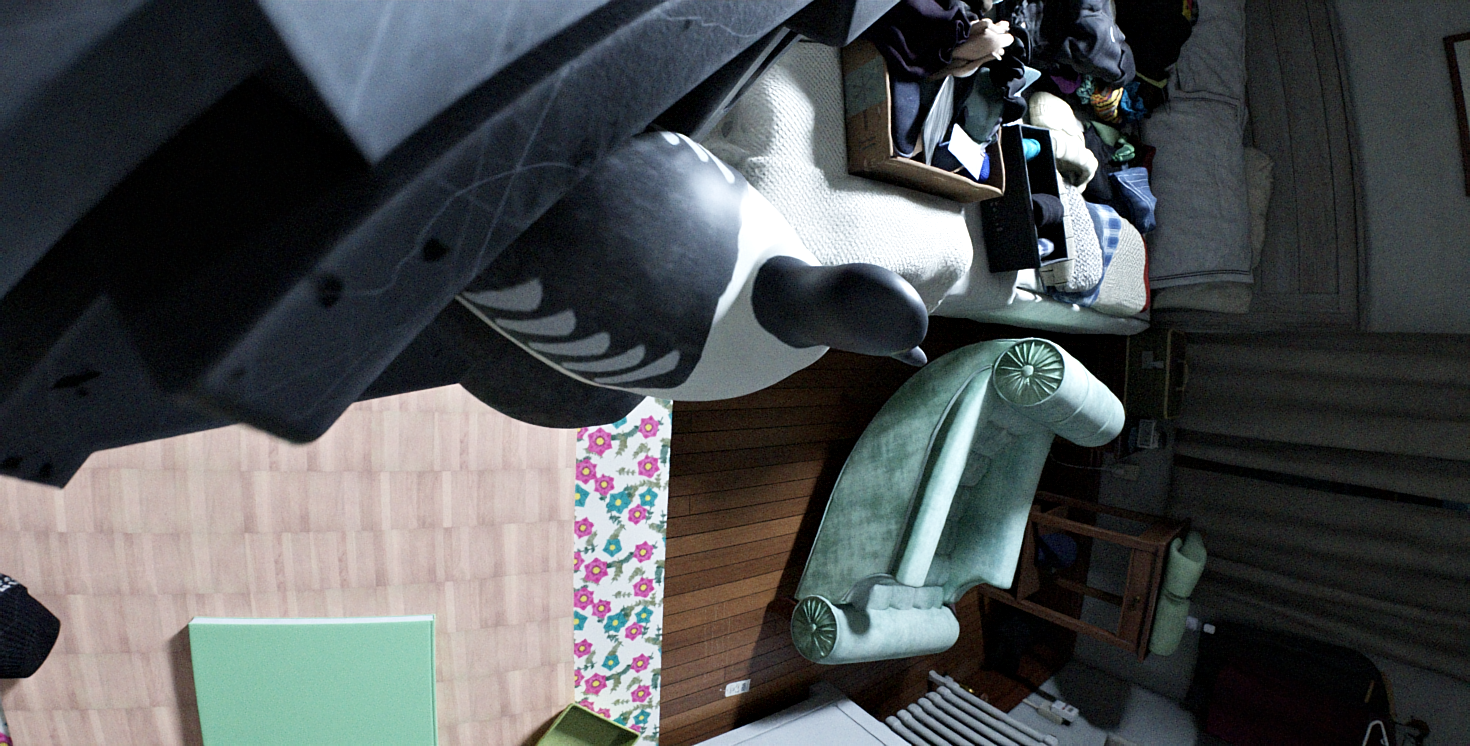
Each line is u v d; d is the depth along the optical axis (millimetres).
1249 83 1524
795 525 1522
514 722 367
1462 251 1041
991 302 1025
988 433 1357
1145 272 1375
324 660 285
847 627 1233
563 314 56
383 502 318
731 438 1386
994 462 1500
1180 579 1388
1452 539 1000
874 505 1311
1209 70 1440
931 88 725
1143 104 1235
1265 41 1460
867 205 713
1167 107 1447
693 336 63
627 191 57
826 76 708
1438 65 1029
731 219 65
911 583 1134
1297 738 1226
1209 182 1401
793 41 66
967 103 787
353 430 307
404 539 325
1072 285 1069
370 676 301
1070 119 1029
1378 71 1198
